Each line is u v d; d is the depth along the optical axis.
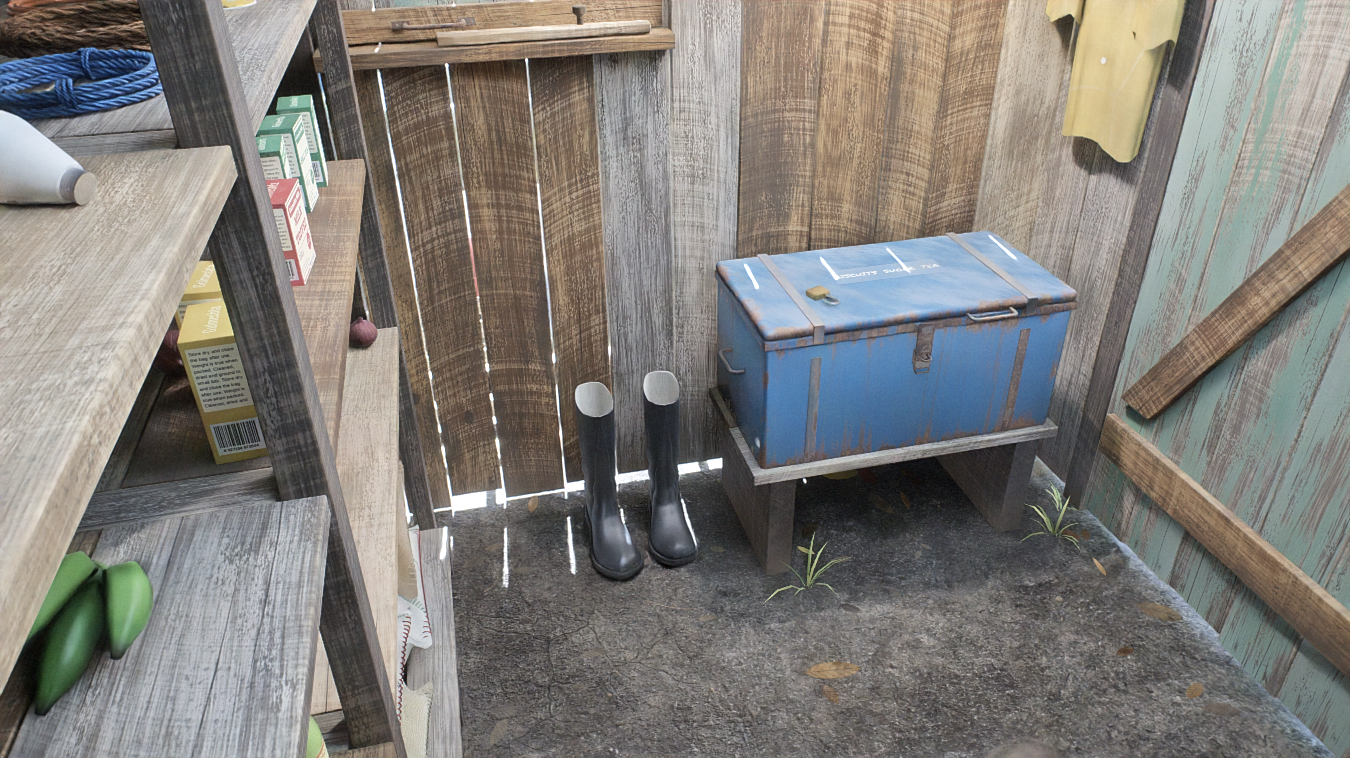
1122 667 1.962
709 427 2.479
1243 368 1.819
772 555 2.181
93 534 0.859
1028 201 2.364
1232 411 1.856
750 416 2.079
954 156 2.249
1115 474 2.231
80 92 0.800
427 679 1.844
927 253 2.198
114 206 0.614
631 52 1.946
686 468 2.574
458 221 2.037
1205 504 1.930
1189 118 1.861
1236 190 1.773
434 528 2.257
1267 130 1.688
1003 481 2.268
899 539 2.313
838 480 2.519
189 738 0.666
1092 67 2.021
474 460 2.354
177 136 0.716
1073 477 2.395
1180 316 1.957
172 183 0.652
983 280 2.069
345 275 1.332
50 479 0.361
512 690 1.931
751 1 1.952
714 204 2.162
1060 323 2.052
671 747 1.809
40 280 0.517
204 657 0.730
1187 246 1.912
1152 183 1.984
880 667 1.970
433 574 2.098
